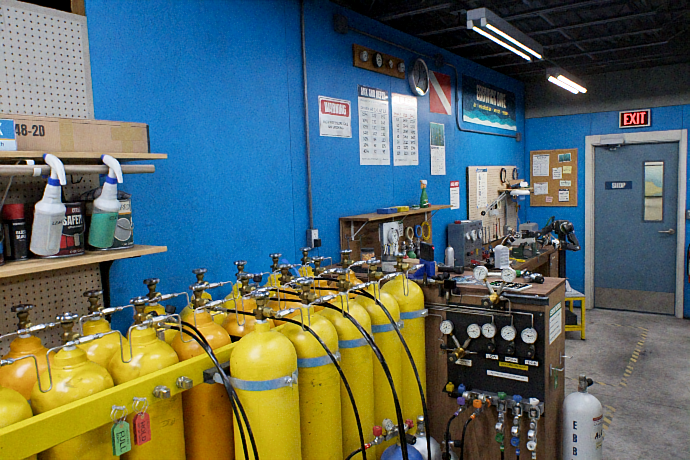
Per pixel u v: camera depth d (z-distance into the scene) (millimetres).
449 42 6140
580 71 6686
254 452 1741
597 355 5165
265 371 1823
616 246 6696
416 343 2697
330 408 2086
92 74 2190
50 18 2048
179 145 2552
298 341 2038
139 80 2368
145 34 2388
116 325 2304
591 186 6715
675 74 6117
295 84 3241
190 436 2037
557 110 6851
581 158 6749
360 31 3771
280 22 3117
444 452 2624
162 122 2471
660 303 6489
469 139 5530
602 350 5301
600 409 2664
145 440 1693
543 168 7004
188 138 2595
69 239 1949
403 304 2660
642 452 3386
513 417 2658
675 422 3765
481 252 5368
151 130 2424
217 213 2757
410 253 4117
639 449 3423
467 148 5491
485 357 2674
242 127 2888
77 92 2141
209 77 2693
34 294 2023
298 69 3260
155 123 2441
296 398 1919
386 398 2492
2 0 1910
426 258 2949
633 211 6554
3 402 1460
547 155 6961
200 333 1929
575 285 6936
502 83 6331
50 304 2073
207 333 2049
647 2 4939
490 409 2721
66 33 2099
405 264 2731
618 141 6428
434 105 4824
